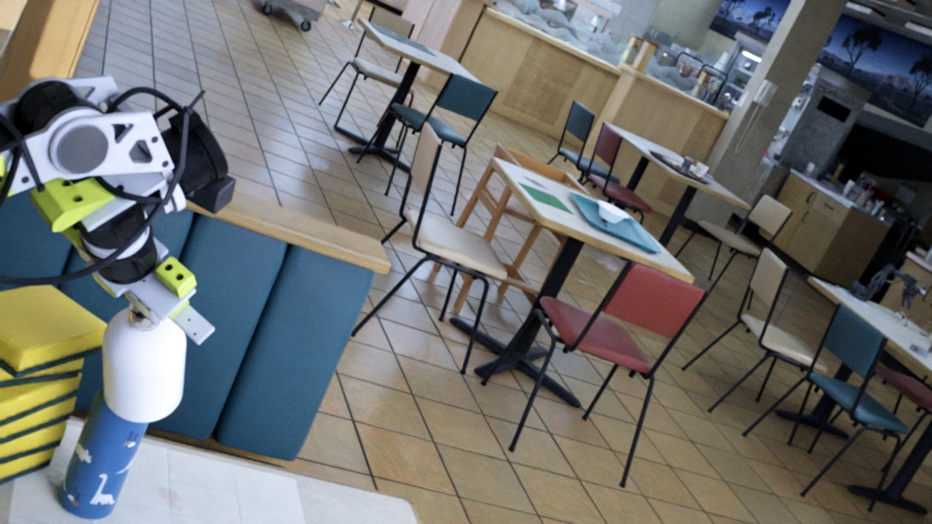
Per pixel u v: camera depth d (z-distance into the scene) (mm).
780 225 7898
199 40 7831
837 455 4764
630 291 3700
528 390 4428
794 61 9830
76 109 777
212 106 6271
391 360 4058
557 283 4492
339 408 3497
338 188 5906
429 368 4157
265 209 1997
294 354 2055
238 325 1998
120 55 6377
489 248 4420
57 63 4205
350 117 7786
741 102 9998
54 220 809
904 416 7202
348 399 3587
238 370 2058
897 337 5244
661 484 4156
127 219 843
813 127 11369
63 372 1224
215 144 886
